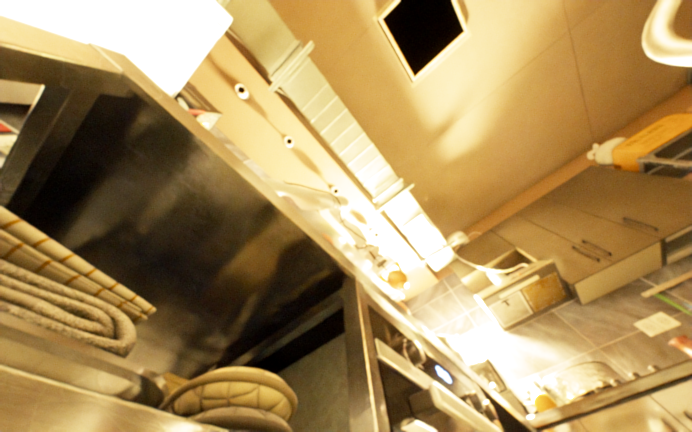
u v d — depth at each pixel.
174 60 0.895
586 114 2.239
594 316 1.460
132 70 0.262
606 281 1.434
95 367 0.113
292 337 0.451
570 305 1.582
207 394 0.164
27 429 0.077
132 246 0.399
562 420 0.914
